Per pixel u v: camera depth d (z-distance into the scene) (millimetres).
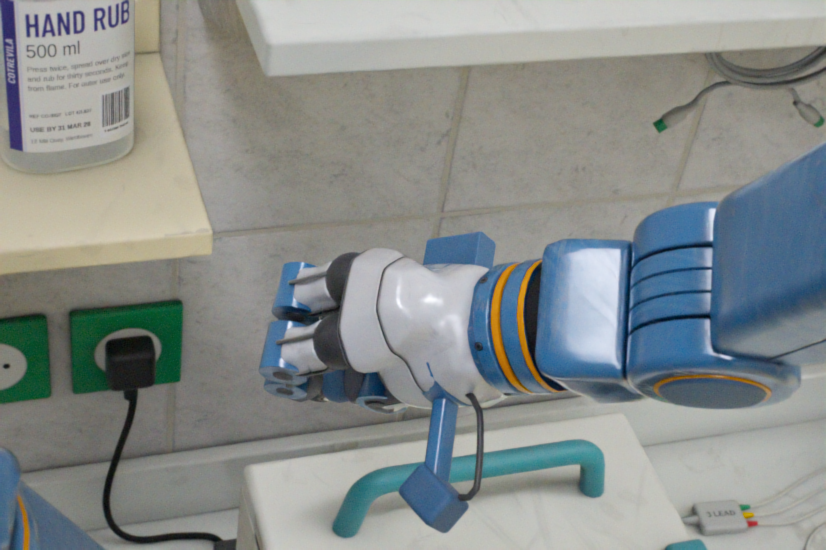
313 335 628
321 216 1049
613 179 1114
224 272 1058
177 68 926
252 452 1184
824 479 1345
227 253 1046
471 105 1020
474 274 625
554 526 979
